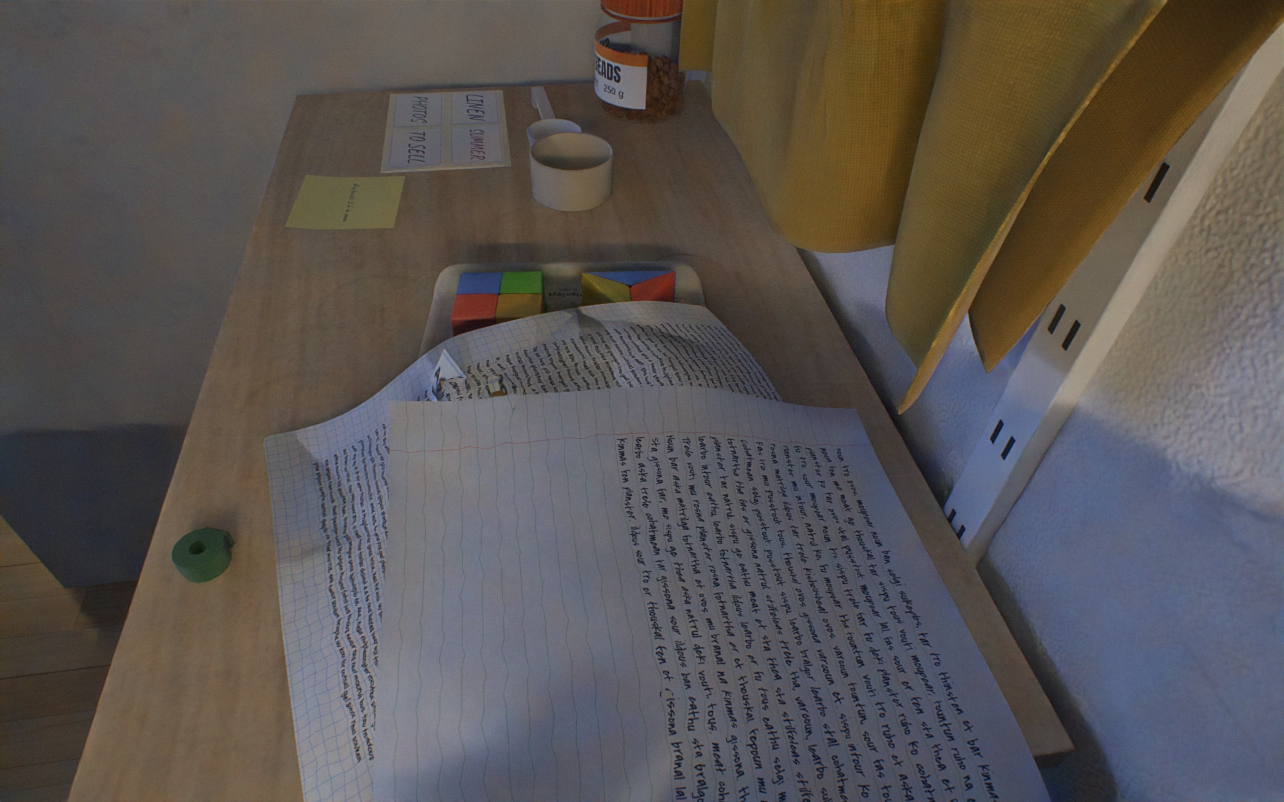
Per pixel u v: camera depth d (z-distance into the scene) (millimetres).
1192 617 267
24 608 1218
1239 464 244
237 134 784
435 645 308
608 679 297
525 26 755
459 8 735
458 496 360
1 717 1097
